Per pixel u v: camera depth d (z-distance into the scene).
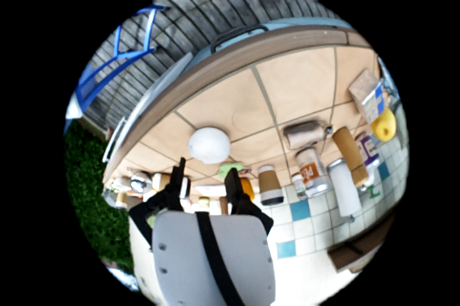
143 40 0.424
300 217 0.483
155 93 0.306
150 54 0.564
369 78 0.070
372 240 0.144
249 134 0.207
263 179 0.304
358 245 0.203
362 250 0.146
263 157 0.284
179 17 0.368
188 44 0.596
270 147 0.248
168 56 0.638
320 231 0.399
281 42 0.079
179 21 0.400
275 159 0.301
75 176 0.539
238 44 0.099
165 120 0.154
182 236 0.065
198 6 0.321
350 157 0.176
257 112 0.164
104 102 0.719
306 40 0.071
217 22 0.476
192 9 0.335
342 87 0.117
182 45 0.591
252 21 0.479
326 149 0.287
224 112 0.159
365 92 0.085
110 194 0.465
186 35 0.530
